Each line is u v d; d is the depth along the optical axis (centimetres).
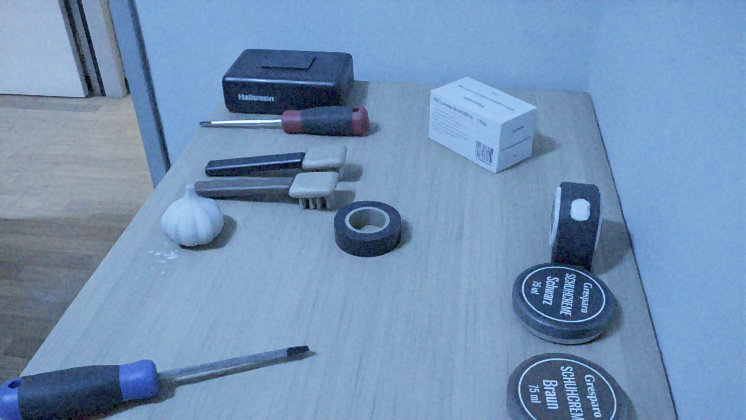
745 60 38.6
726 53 41.5
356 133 76.8
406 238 61.6
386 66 91.1
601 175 69.9
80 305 54.9
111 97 293.8
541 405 43.5
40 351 50.7
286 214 65.0
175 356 50.2
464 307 54.1
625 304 54.0
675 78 51.6
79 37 280.5
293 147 75.6
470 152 72.2
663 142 53.6
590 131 77.7
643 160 59.2
